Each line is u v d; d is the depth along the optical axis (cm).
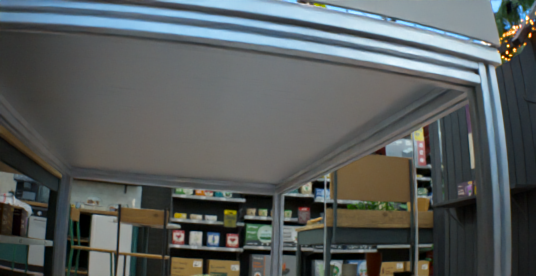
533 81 240.7
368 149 104.0
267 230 558.7
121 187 572.3
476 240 286.8
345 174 360.8
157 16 51.5
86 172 166.1
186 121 98.9
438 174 353.4
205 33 52.1
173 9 52.0
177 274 515.1
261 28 54.1
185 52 64.6
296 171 151.6
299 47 54.4
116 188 570.4
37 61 67.6
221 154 130.2
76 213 349.9
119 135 113.6
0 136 120.8
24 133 102.8
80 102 88.2
